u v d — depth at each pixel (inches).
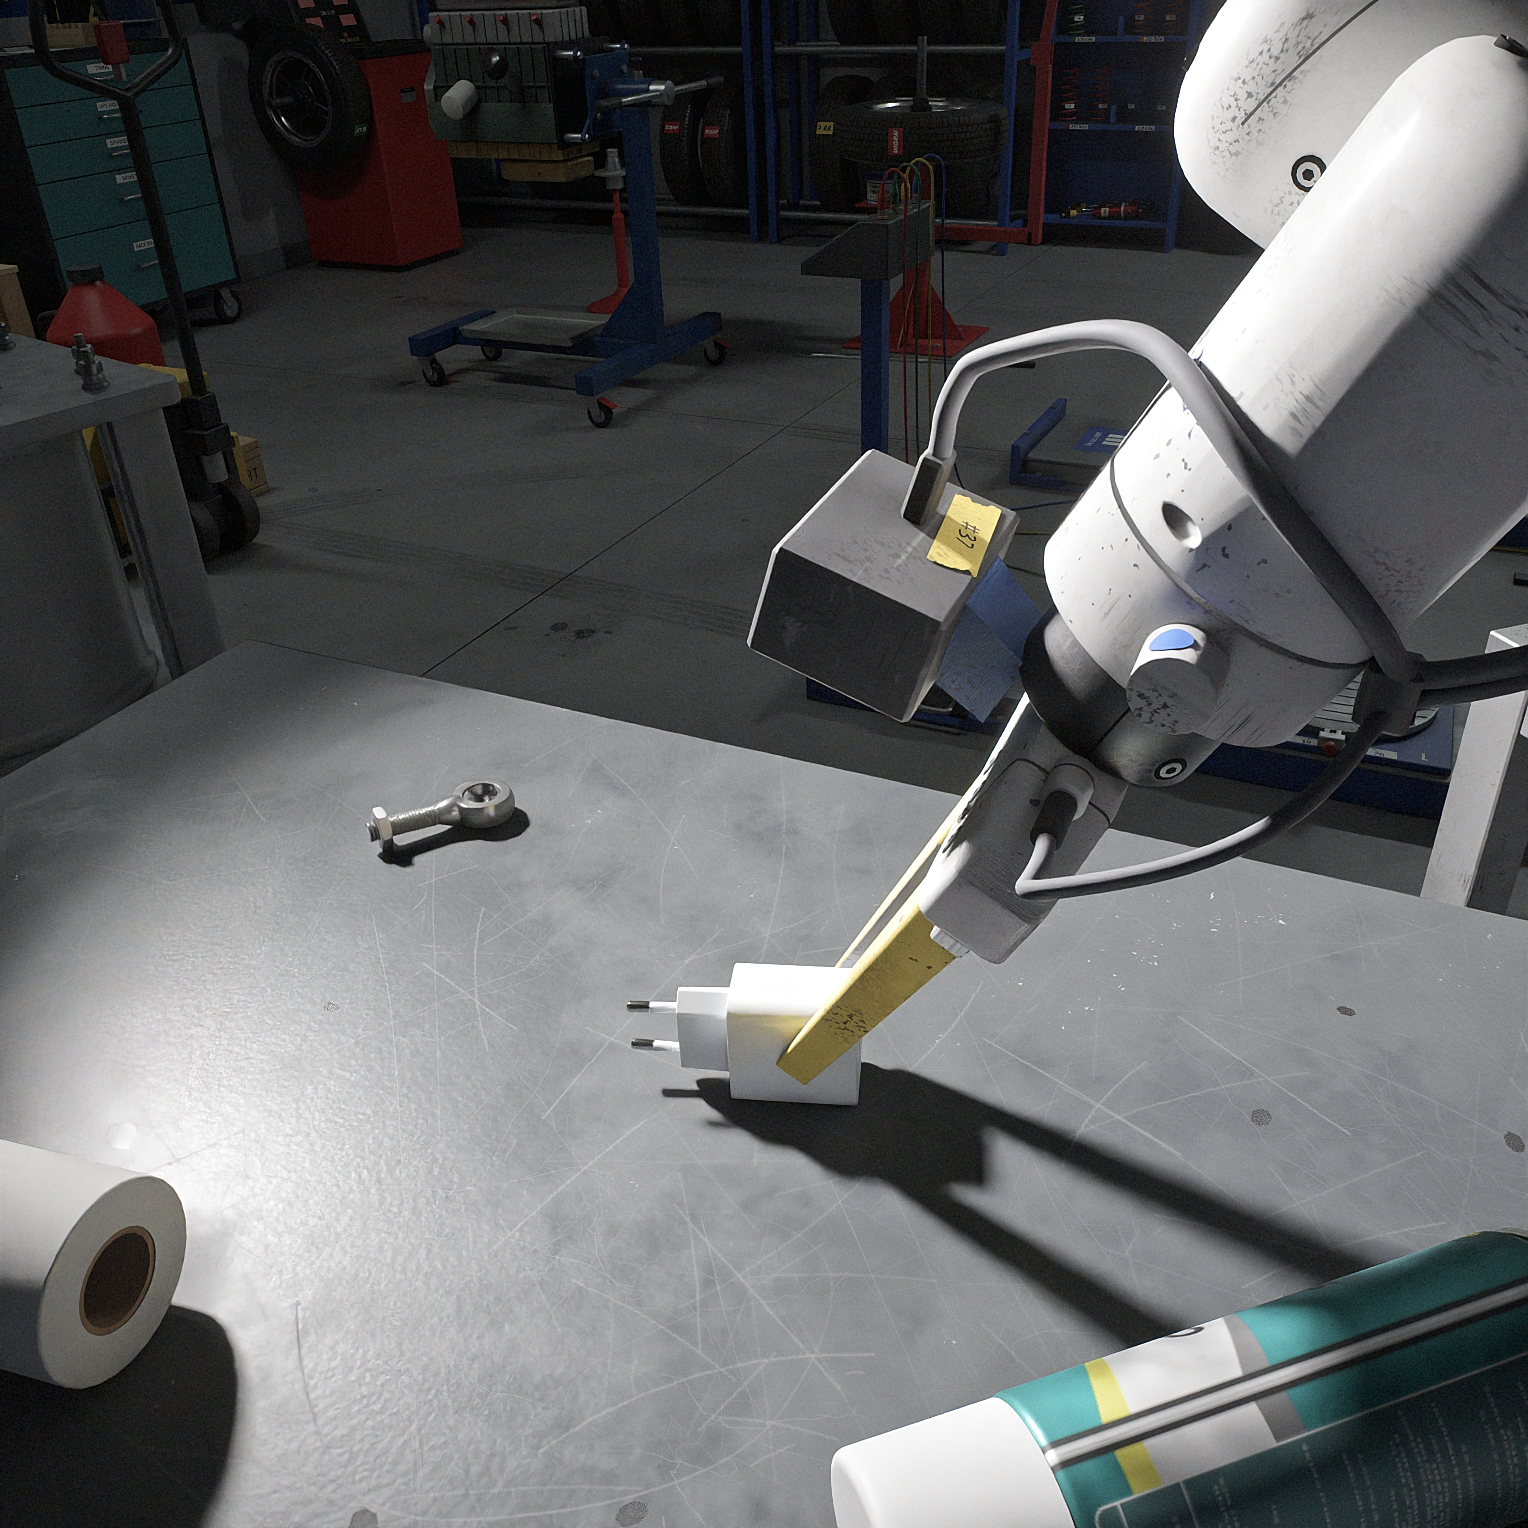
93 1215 14.48
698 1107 18.48
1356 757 11.36
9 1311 13.99
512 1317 15.75
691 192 250.87
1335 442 10.04
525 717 27.98
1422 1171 17.08
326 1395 14.97
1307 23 11.51
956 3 217.08
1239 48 11.91
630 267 235.50
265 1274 16.38
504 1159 17.81
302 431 161.42
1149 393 162.13
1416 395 9.61
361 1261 16.50
